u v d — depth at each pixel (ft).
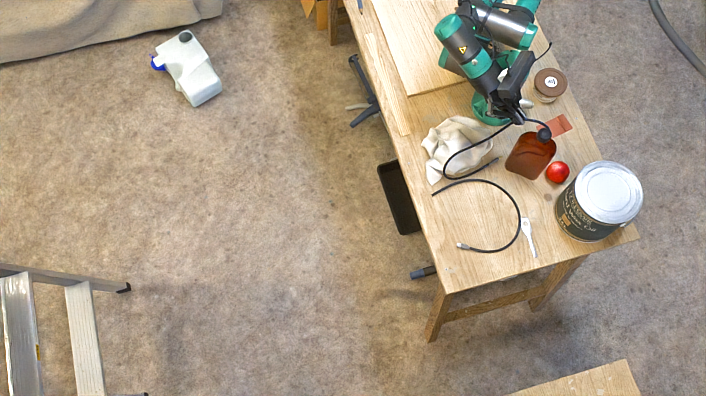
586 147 5.390
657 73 8.650
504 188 5.265
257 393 7.211
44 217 8.023
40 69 8.820
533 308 7.403
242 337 7.442
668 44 8.815
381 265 7.732
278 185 8.134
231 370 7.308
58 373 7.324
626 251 7.750
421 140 5.437
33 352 5.864
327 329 7.461
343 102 8.559
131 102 8.608
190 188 8.137
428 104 5.563
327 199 8.055
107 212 8.035
